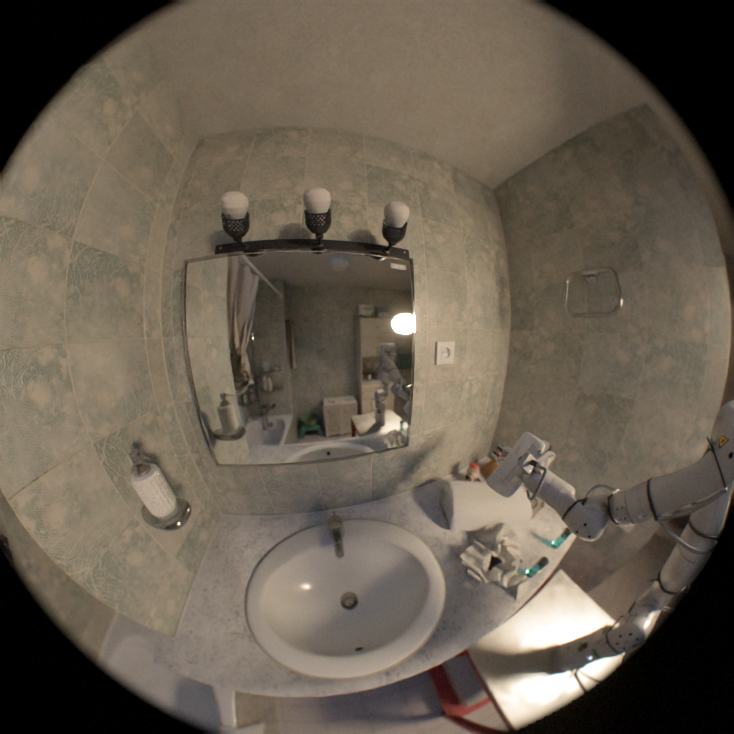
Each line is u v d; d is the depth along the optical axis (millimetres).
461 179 465
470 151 348
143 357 255
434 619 138
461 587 205
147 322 265
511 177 396
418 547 355
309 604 228
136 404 222
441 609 160
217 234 320
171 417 332
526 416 545
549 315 438
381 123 299
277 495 471
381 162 386
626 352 179
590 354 299
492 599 141
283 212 356
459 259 508
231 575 221
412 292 446
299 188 351
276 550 337
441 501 505
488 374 623
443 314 520
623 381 188
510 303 606
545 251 395
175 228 275
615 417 201
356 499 553
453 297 521
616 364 212
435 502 531
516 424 590
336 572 341
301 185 350
